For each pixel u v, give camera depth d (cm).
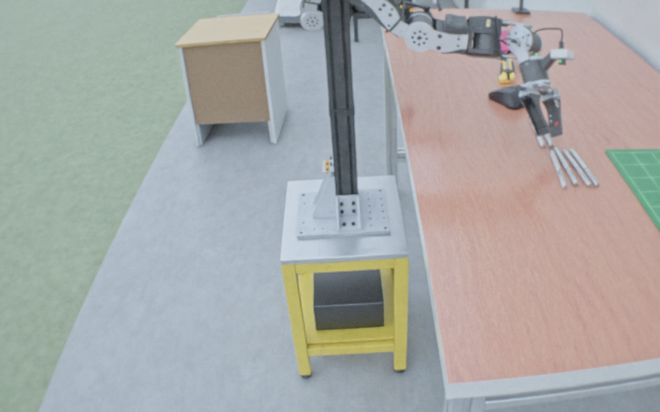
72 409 157.6
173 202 251.9
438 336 77.1
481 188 103.3
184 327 187.8
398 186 252.9
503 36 172.1
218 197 253.2
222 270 211.9
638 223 91.8
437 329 78.0
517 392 71.2
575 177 102.8
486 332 74.7
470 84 142.9
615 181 103.1
